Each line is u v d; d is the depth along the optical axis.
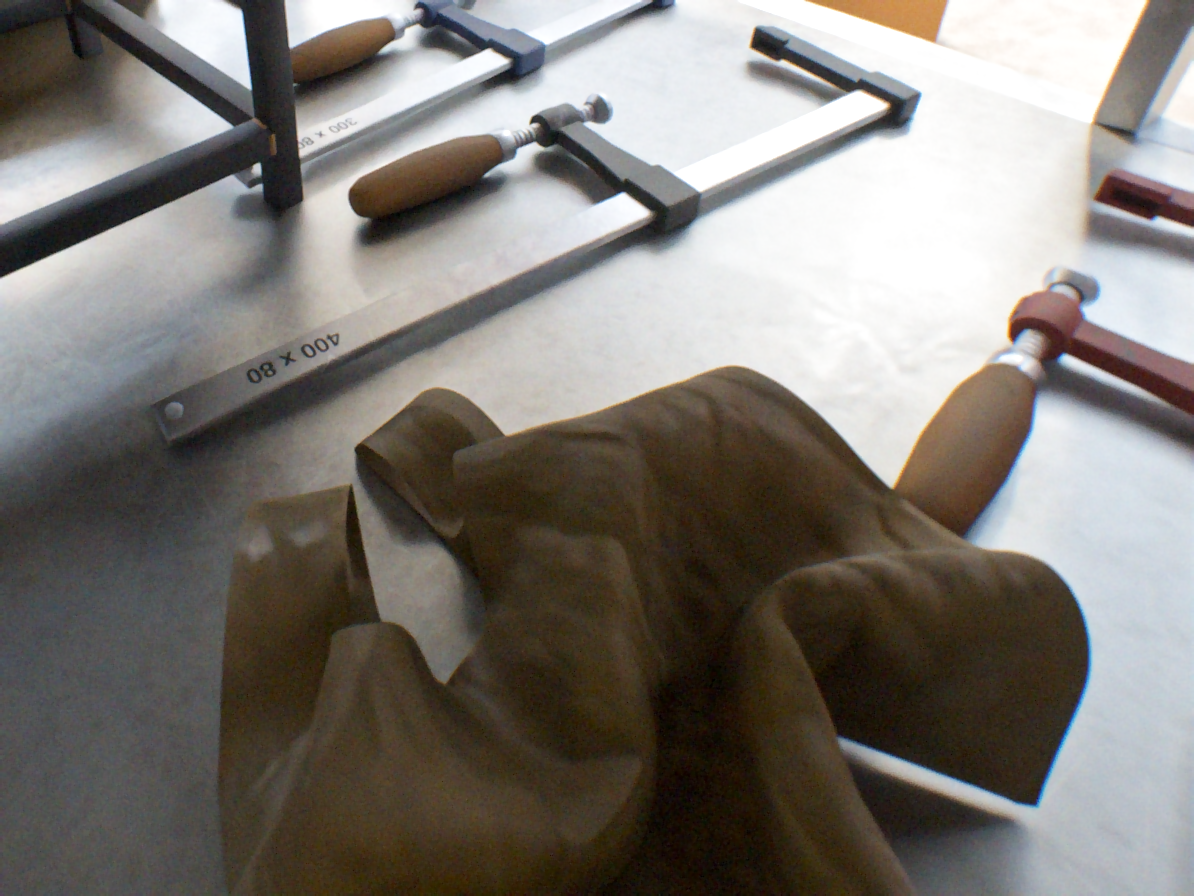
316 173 0.628
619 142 0.645
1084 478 0.413
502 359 0.481
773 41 0.715
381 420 0.451
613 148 0.605
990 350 0.475
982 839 0.310
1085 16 1.317
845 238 0.552
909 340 0.483
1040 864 0.307
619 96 0.697
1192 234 0.545
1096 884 0.306
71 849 0.311
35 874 0.306
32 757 0.334
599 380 0.467
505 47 0.728
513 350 0.486
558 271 0.536
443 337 0.495
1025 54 1.235
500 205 0.590
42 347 0.502
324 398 0.464
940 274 0.523
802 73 0.714
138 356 0.493
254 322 0.510
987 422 0.399
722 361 0.475
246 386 0.453
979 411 0.404
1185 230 0.548
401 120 0.681
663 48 0.757
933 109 0.665
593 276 0.531
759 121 0.661
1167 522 0.397
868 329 0.490
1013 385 0.417
